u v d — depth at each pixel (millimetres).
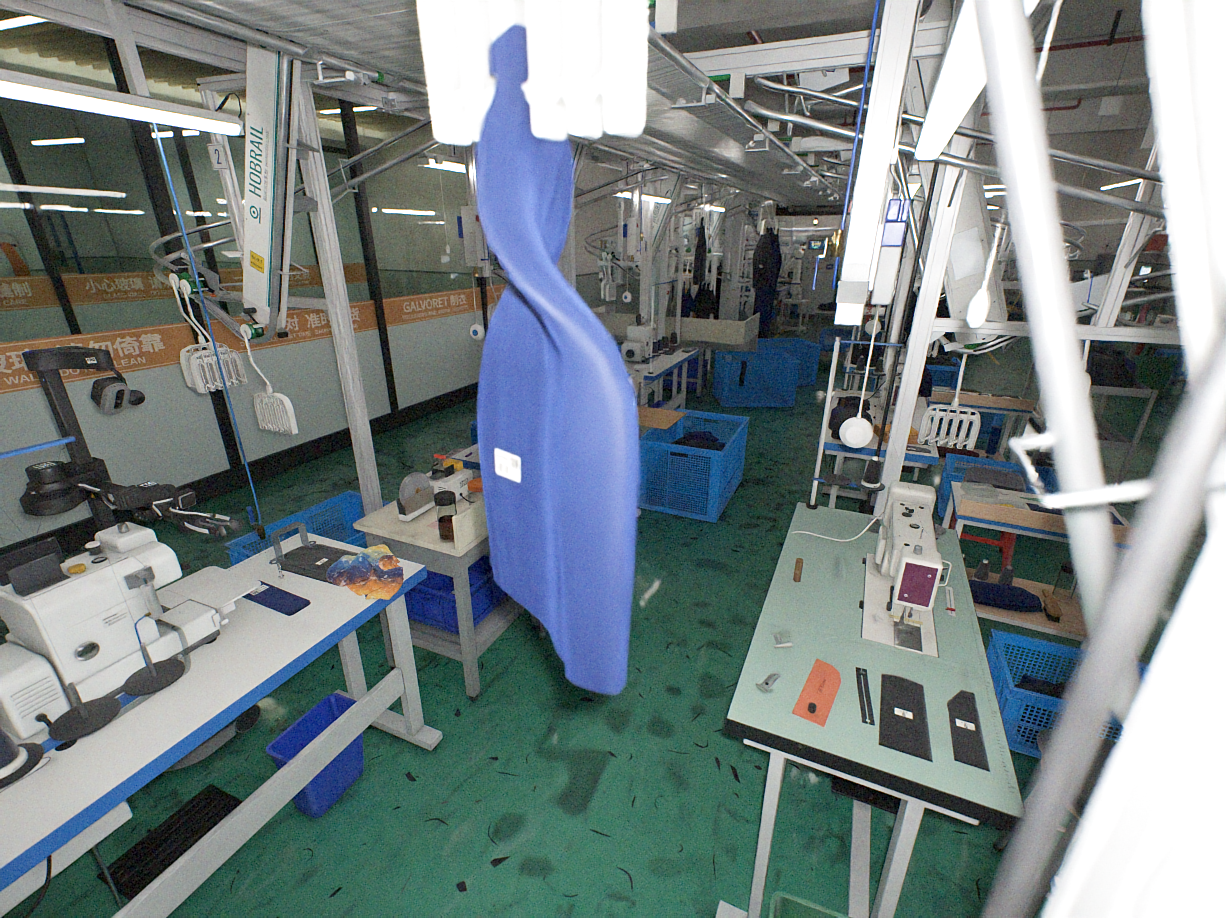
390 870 1690
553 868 1695
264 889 1645
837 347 1985
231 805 1767
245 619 1565
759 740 1238
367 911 1591
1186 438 181
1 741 967
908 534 1589
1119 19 5853
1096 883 252
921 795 1120
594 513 489
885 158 1227
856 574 1789
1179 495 185
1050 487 3699
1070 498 326
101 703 1116
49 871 1126
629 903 1610
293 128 1903
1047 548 3450
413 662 2000
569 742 2108
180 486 3812
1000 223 553
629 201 9509
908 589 1457
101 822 1217
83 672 1233
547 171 508
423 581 2438
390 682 1912
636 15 415
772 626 1548
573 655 564
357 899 1619
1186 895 205
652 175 4978
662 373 4440
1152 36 297
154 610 1312
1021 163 359
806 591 1701
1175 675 226
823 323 12187
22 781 1114
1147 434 5437
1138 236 1636
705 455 3564
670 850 1746
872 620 1576
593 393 450
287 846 1757
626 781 1961
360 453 2534
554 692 2335
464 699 2298
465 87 484
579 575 521
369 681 2389
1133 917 224
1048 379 393
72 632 1203
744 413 6009
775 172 3733
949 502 2782
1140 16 6011
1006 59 345
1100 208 12940
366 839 1775
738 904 1611
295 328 4396
